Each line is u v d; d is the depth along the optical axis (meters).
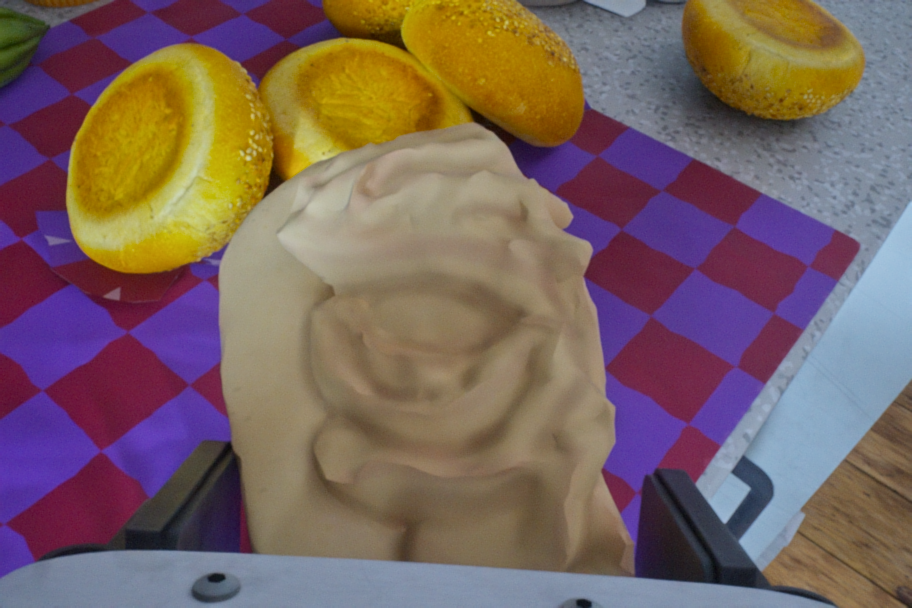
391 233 0.147
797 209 0.300
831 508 1.223
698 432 0.232
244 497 0.143
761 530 0.886
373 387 0.144
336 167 0.156
